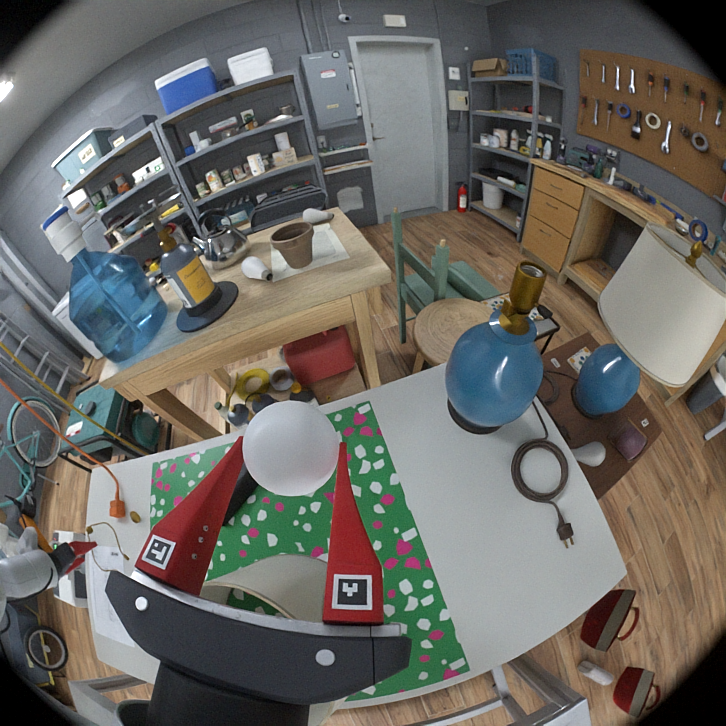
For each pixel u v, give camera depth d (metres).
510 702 0.247
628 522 0.634
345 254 0.656
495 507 0.346
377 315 1.744
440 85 1.560
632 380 0.354
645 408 0.447
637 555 0.510
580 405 0.509
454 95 1.597
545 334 0.759
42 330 1.574
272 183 2.067
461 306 0.807
